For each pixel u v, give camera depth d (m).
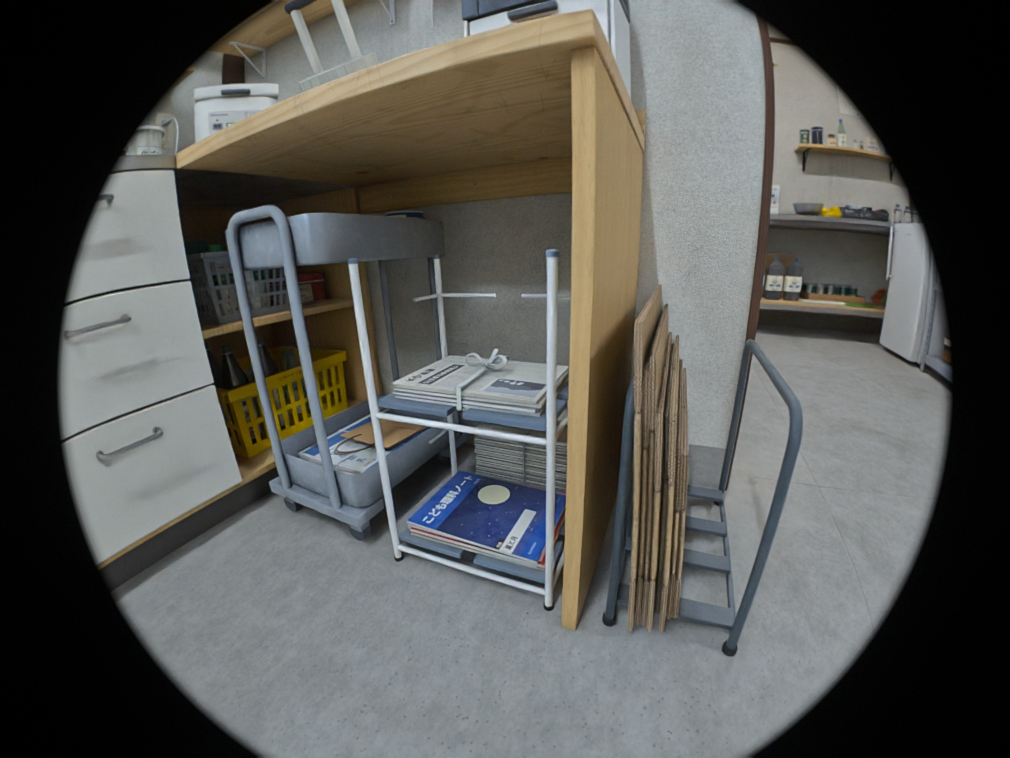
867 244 2.598
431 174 1.014
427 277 1.153
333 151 0.717
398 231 0.795
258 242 0.691
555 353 0.520
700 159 0.784
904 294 1.962
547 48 0.370
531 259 1.008
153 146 0.830
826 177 2.584
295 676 0.543
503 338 1.113
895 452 1.080
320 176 0.928
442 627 0.641
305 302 1.174
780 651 0.545
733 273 0.830
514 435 0.588
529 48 0.371
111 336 0.605
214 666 0.539
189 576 0.727
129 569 0.691
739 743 0.417
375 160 0.820
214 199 1.056
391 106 0.515
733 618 0.573
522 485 0.894
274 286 0.994
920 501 0.829
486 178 0.966
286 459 0.872
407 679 0.550
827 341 2.519
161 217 0.658
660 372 0.564
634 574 0.533
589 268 0.439
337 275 1.264
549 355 0.520
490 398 0.614
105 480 0.606
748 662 0.538
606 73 0.421
